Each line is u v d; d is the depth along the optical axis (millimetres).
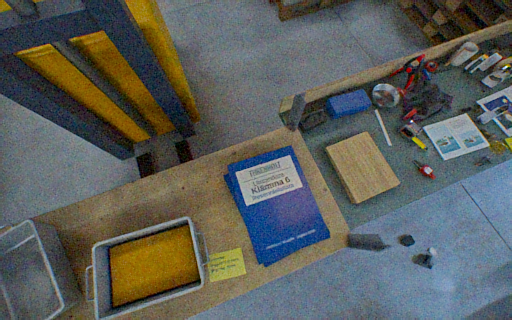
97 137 1454
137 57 1049
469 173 978
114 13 851
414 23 2511
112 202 626
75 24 853
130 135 1789
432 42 2406
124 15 869
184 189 640
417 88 1107
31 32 825
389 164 990
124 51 998
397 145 1021
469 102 1101
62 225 604
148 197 631
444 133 1036
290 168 612
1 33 793
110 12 843
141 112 1596
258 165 614
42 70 1075
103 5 816
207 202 628
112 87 1236
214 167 663
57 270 523
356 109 1030
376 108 1086
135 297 519
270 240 550
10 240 556
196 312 539
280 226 561
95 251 521
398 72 1088
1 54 852
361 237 525
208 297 550
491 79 1147
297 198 585
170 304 544
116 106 1453
